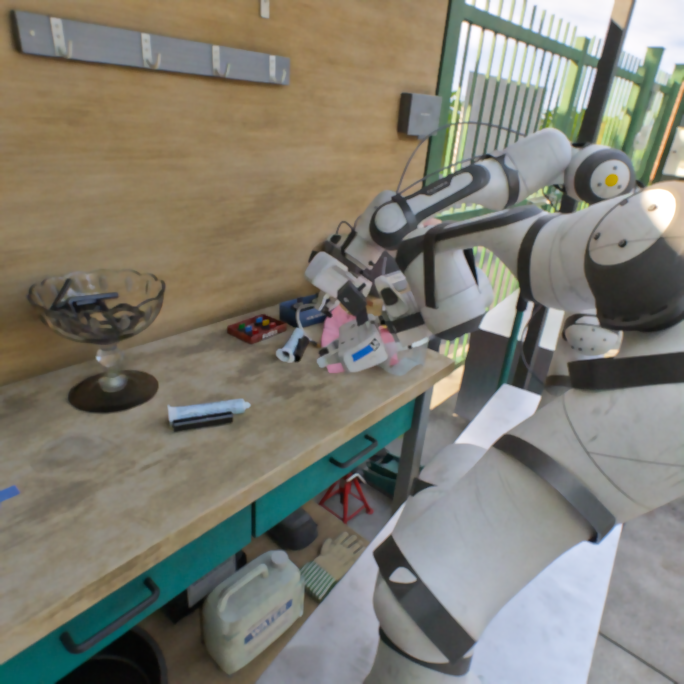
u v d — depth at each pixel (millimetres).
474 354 2300
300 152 1354
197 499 743
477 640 414
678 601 1702
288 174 1348
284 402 1001
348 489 1858
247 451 853
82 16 872
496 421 1323
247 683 1207
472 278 753
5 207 882
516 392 1473
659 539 1953
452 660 398
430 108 1658
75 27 855
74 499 725
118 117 972
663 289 347
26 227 918
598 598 850
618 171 900
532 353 1705
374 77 1470
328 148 1428
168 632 1305
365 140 1535
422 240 717
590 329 1023
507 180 973
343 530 1663
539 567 423
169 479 777
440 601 403
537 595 846
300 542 1571
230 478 789
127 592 729
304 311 1319
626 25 1291
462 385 2390
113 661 1221
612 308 381
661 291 348
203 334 1257
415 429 1295
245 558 1466
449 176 979
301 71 1264
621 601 1684
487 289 810
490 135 2379
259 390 1035
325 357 862
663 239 343
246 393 1021
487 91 2220
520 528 408
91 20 884
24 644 564
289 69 1213
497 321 2328
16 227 906
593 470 371
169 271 1174
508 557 412
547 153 953
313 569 1486
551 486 391
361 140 1522
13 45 814
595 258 388
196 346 1194
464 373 2363
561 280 529
